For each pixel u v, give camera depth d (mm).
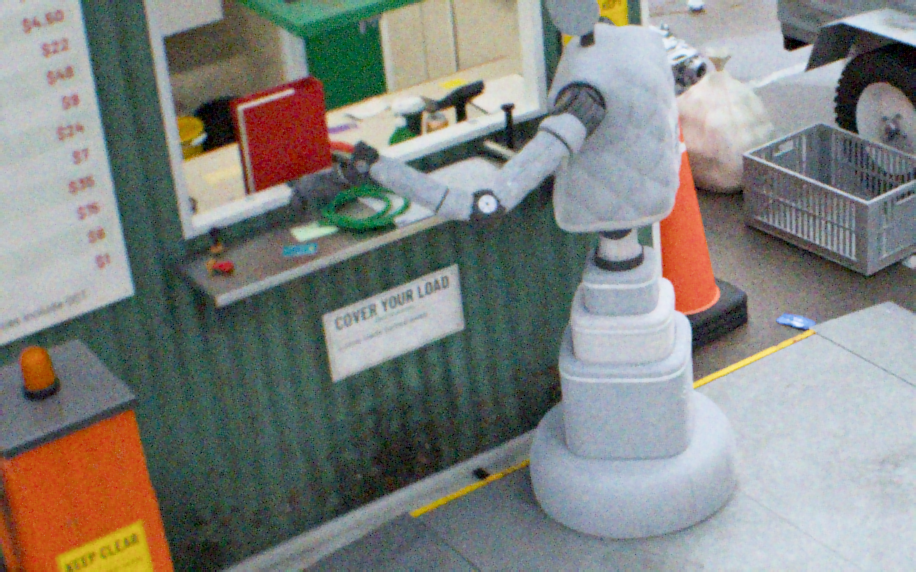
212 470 4695
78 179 4101
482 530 4975
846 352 5781
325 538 4995
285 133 4629
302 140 4672
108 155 4144
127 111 4134
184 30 6926
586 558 4866
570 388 4851
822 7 6948
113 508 3648
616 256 4768
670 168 4538
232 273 4294
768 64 7998
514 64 5543
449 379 5136
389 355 4934
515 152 4792
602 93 4382
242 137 4595
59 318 4198
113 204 4190
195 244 4414
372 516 5082
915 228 6400
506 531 4971
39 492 3511
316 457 4917
